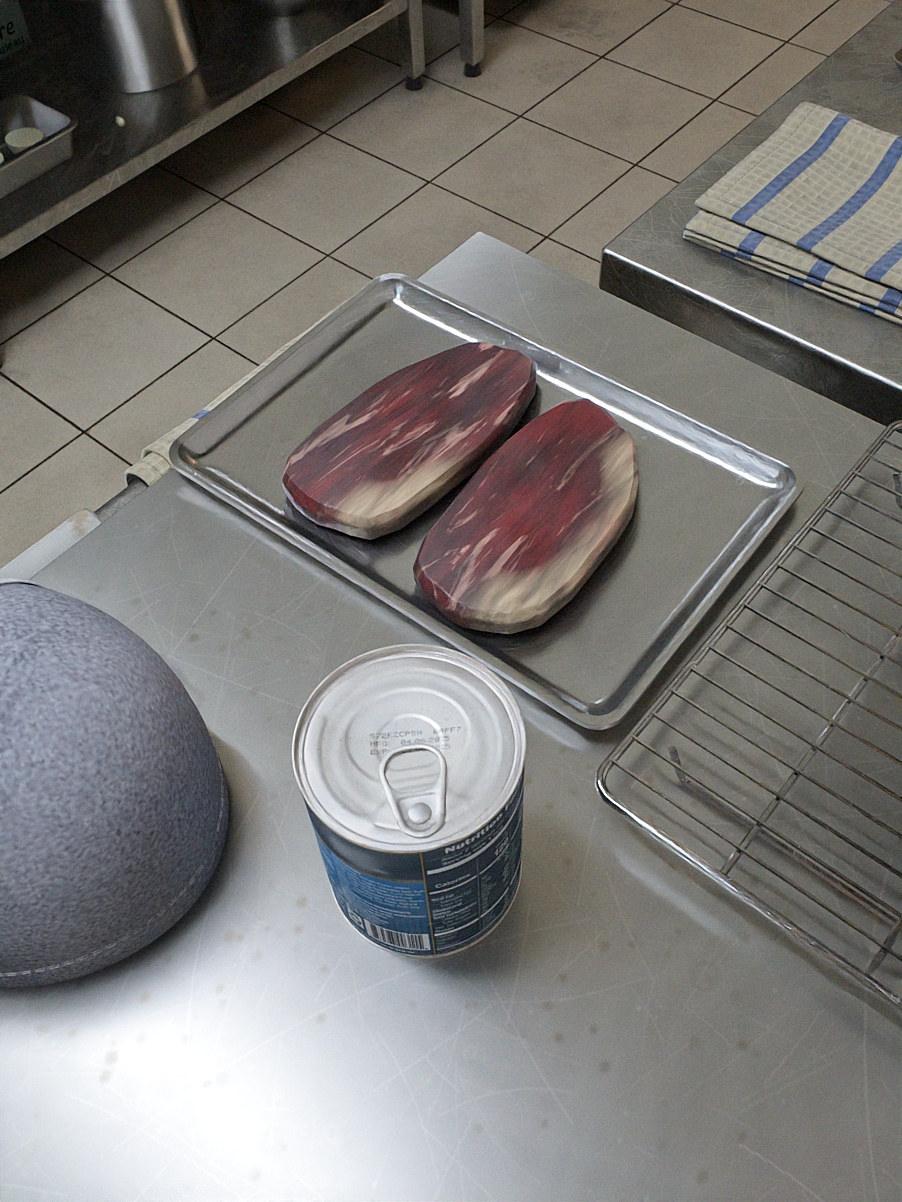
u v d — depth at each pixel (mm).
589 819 525
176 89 2154
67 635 444
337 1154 445
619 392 673
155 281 2164
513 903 502
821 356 708
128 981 488
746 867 508
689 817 523
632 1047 464
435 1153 444
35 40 2285
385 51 2630
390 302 741
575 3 2727
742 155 830
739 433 665
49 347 2063
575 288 749
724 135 2377
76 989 487
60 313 2119
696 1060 460
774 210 759
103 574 621
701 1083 455
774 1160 438
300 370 705
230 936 498
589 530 601
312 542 610
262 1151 447
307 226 2247
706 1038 465
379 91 2530
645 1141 443
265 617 600
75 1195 440
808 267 729
